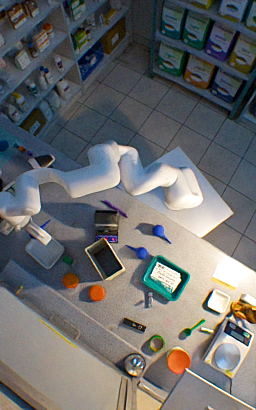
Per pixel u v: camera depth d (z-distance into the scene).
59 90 2.167
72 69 2.147
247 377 0.969
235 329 0.998
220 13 1.517
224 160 2.201
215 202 1.345
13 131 1.312
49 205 1.195
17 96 1.733
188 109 2.350
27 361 0.581
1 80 1.586
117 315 1.058
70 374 0.654
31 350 0.646
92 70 2.346
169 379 0.982
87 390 0.625
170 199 0.964
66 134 2.317
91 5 1.829
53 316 0.971
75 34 2.106
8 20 1.471
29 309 0.924
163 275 1.087
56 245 1.142
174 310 1.056
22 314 0.837
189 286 1.080
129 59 2.536
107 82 2.462
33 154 1.270
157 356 1.009
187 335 1.011
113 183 0.796
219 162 2.198
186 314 1.050
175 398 0.648
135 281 1.093
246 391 0.954
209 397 0.645
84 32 1.952
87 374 0.716
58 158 1.259
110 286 1.091
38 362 0.610
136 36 2.519
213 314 1.046
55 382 0.570
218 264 1.097
